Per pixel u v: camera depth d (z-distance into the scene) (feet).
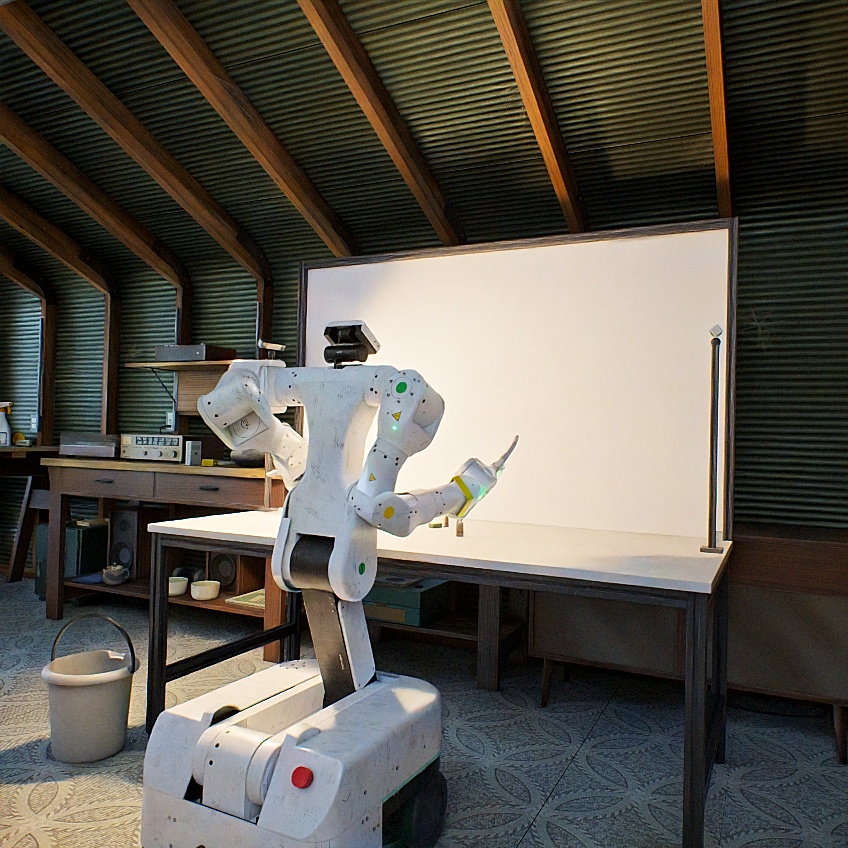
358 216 11.897
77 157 11.859
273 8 8.482
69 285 15.909
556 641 8.888
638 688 9.855
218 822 4.851
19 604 13.645
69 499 15.933
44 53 9.314
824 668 7.635
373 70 8.969
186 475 11.354
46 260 15.370
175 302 14.726
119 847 5.797
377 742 5.050
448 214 11.036
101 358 15.641
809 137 8.727
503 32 7.641
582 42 8.132
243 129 9.805
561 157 9.418
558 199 9.849
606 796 6.832
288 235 12.771
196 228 13.153
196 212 11.802
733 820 6.454
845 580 7.556
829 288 9.657
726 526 7.692
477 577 6.186
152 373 14.957
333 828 4.579
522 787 6.967
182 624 12.526
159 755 5.262
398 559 6.525
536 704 9.163
